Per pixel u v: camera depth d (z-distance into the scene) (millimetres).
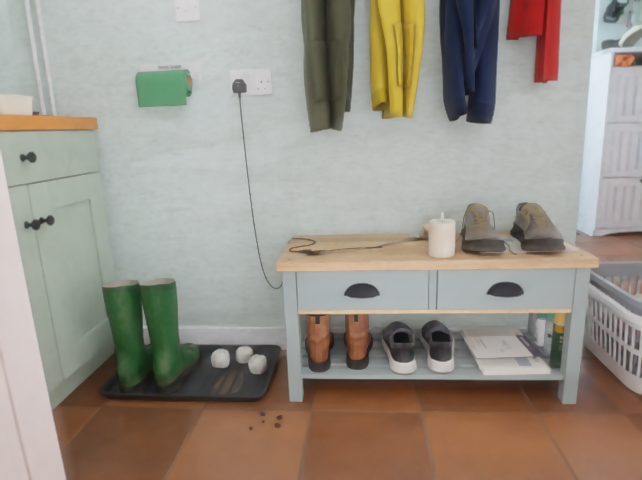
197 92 1603
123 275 1790
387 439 1258
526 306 1317
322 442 1256
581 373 1544
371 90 1461
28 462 841
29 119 1275
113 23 1570
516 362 1422
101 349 1727
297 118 1597
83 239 1552
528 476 1102
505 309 1330
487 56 1398
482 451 1196
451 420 1328
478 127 1556
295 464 1176
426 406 1400
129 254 1767
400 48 1355
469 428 1289
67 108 1652
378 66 1412
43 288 1338
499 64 1504
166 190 1695
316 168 1632
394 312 1359
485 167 1585
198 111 1618
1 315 786
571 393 1371
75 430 1340
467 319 1720
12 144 1224
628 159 3216
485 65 1398
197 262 1752
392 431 1291
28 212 1282
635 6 3264
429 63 1521
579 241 3225
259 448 1241
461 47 1365
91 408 1448
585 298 1299
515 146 1561
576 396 1373
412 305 1343
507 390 1465
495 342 1551
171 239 1739
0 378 785
